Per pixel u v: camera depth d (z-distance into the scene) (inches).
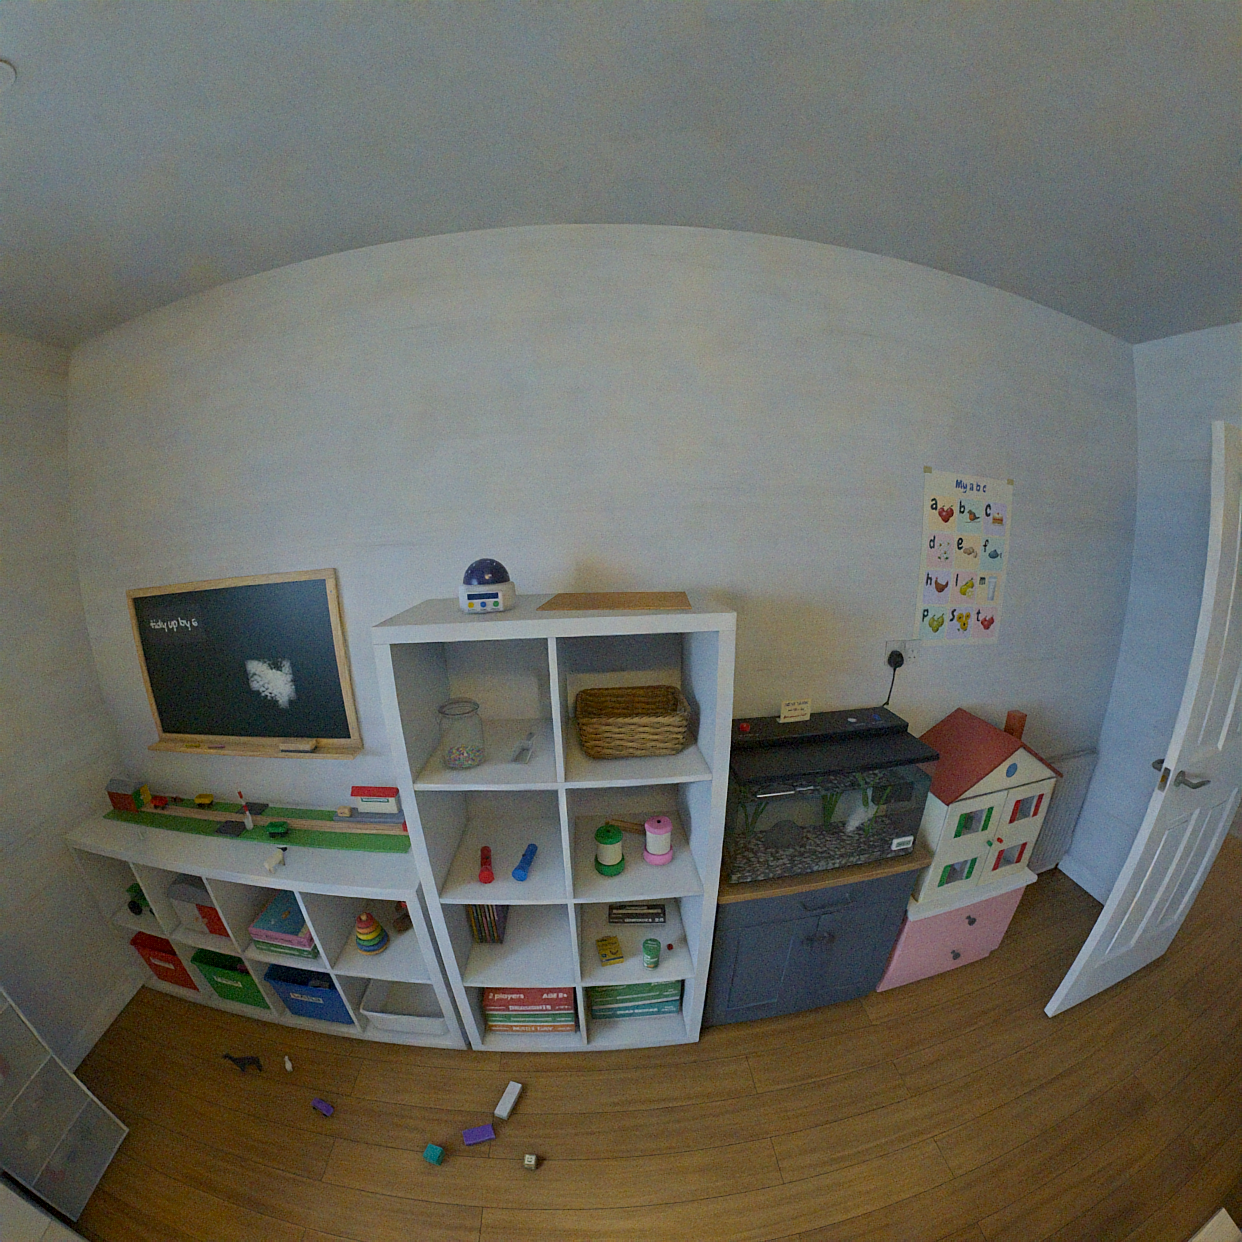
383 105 22.69
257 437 47.02
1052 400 49.43
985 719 60.32
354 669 54.20
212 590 50.49
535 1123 40.73
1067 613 57.15
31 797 37.92
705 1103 42.63
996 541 53.94
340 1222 25.57
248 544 49.92
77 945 39.16
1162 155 13.23
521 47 19.28
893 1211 25.30
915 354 48.02
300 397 46.36
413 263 43.53
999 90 16.22
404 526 50.67
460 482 49.90
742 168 33.06
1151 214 20.31
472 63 20.22
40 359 35.93
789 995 51.57
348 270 43.09
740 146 29.99
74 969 37.18
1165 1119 19.18
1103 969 39.45
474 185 35.04
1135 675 56.13
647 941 49.53
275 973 50.13
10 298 24.33
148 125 15.64
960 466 51.50
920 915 48.67
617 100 25.16
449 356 46.53
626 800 59.81
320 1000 48.65
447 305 45.08
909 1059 43.00
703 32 17.98
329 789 57.87
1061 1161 22.51
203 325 42.83
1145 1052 29.01
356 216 36.49
